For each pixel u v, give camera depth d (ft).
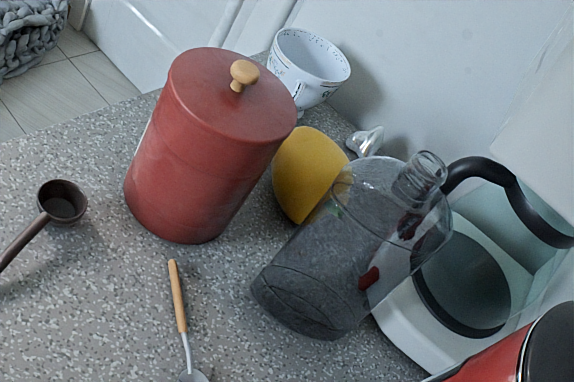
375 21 2.144
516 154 1.075
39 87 6.025
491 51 1.854
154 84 6.385
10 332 1.086
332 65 2.142
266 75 1.465
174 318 1.274
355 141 2.037
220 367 1.201
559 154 1.010
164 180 1.361
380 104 2.197
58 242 1.330
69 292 1.229
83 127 1.682
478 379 0.685
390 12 2.094
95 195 1.495
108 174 1.572
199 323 1.286
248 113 1.303
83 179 1.523
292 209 1.616
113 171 1.588
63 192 1.418
